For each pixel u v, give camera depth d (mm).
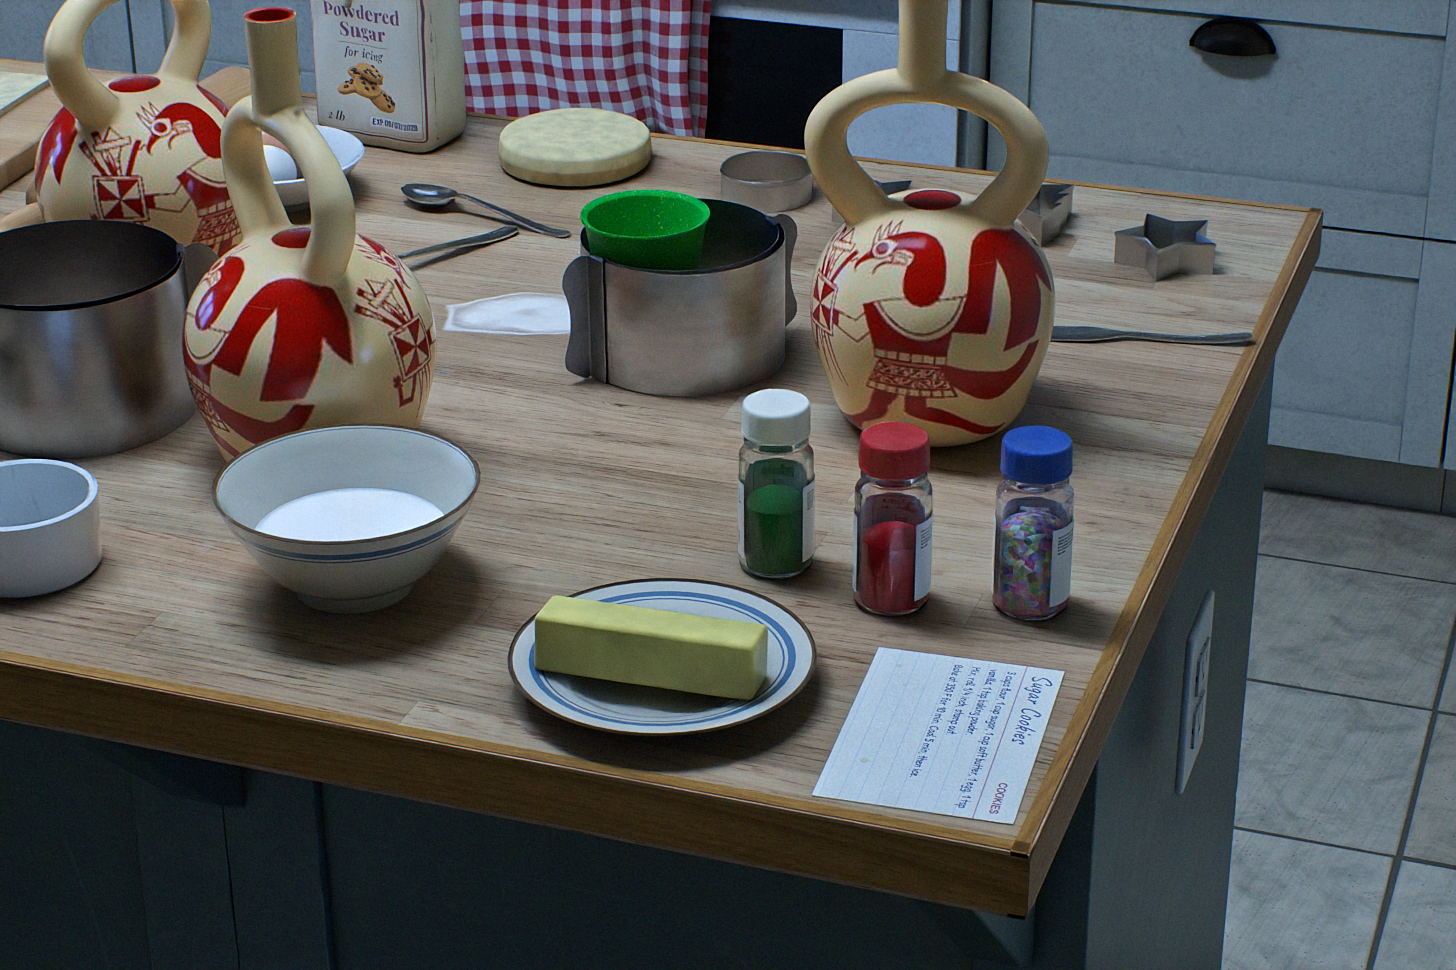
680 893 1796
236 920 1927
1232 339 1896
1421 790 3078
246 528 1532
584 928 1836
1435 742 3165
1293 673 3301
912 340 1698
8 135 2225
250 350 1649
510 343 1912
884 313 1700
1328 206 3437
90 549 1616
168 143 1911
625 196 1870
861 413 1753
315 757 1492
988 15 3485
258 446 1623
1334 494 3694
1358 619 3411
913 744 1455
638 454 1759
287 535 1596
